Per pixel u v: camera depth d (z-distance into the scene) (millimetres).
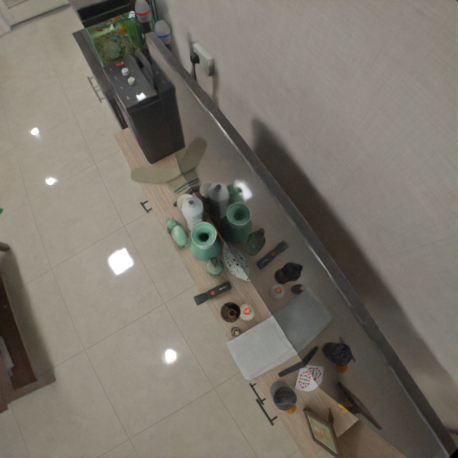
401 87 349
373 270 662
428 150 363
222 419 1298
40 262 1554
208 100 455
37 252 1576
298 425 869
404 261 534
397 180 450
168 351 1415
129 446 1230
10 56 2220
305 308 534
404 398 315
